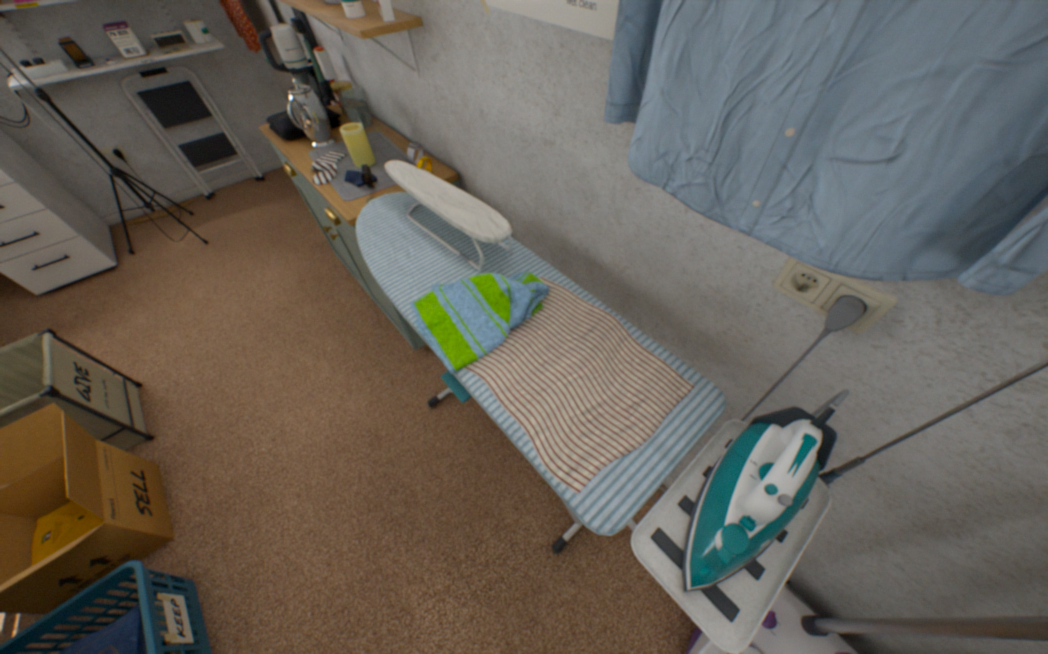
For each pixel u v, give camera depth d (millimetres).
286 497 1420
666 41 476
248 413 1646
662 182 599
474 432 1568
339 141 1502
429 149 1434
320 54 1553
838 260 468
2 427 1236
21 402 1221
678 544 558
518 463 1483
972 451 564
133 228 2545
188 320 2002
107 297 2126
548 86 814
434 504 1393
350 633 1161
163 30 2248
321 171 1328
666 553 546
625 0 511
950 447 585
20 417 1255
